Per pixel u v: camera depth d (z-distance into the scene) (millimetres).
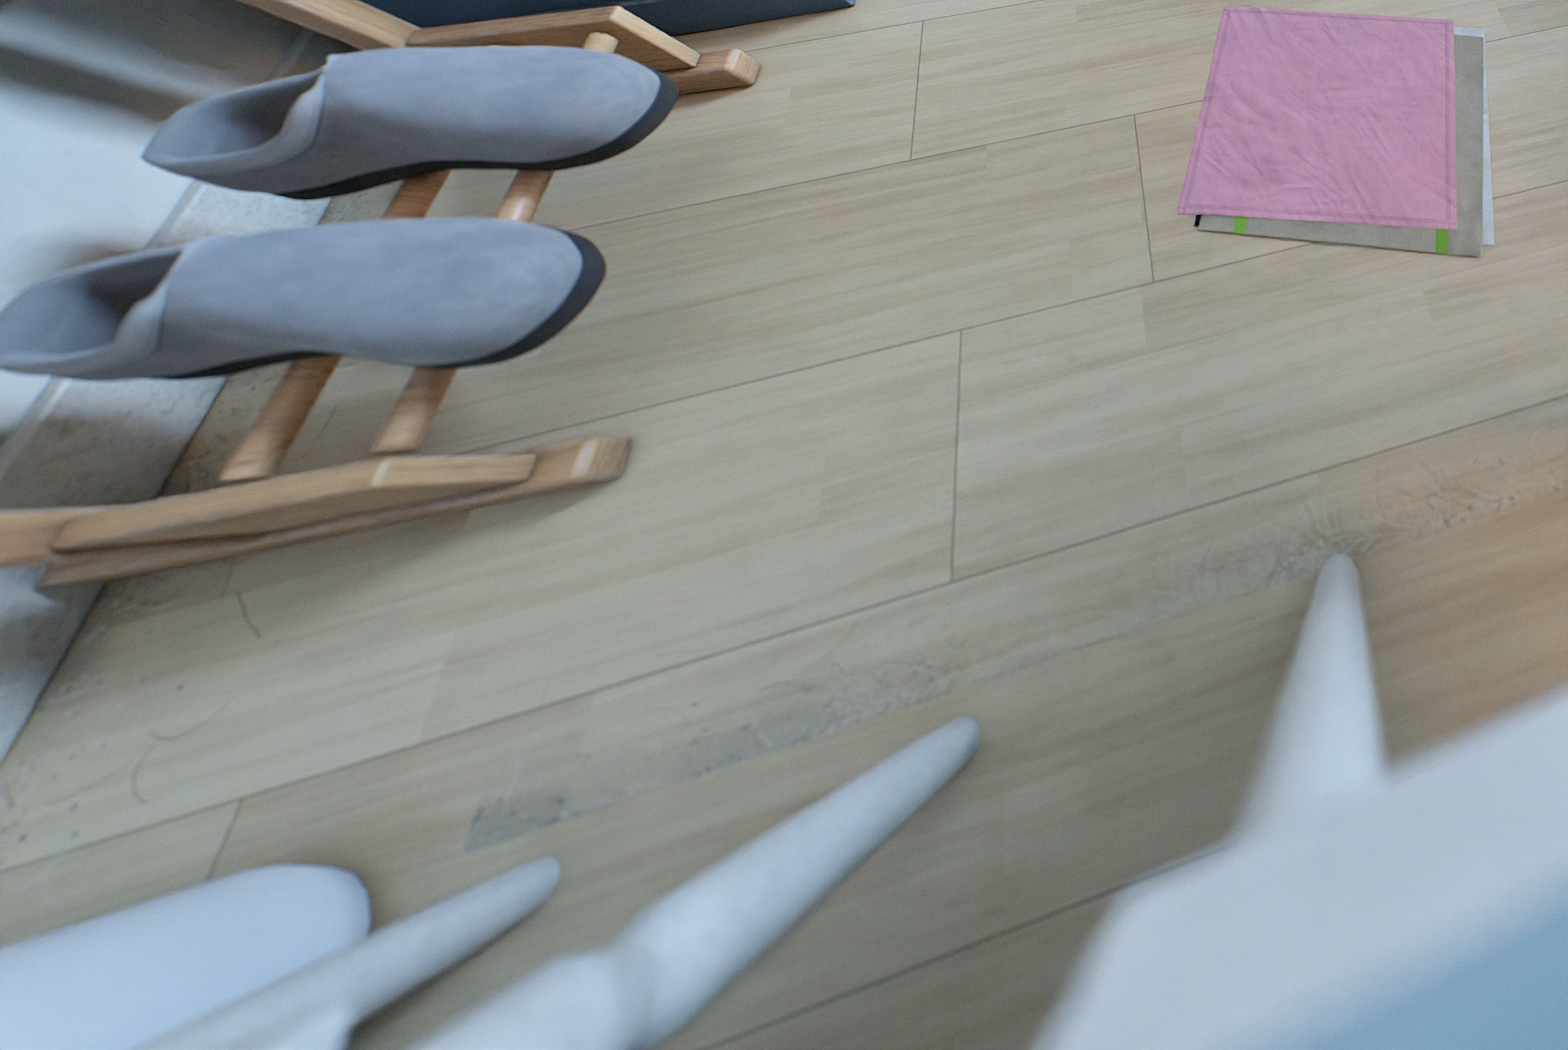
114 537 312
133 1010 247
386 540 395
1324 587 297
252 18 495
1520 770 88
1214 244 507
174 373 337
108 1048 239
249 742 347
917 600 386
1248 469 427
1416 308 485
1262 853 90
